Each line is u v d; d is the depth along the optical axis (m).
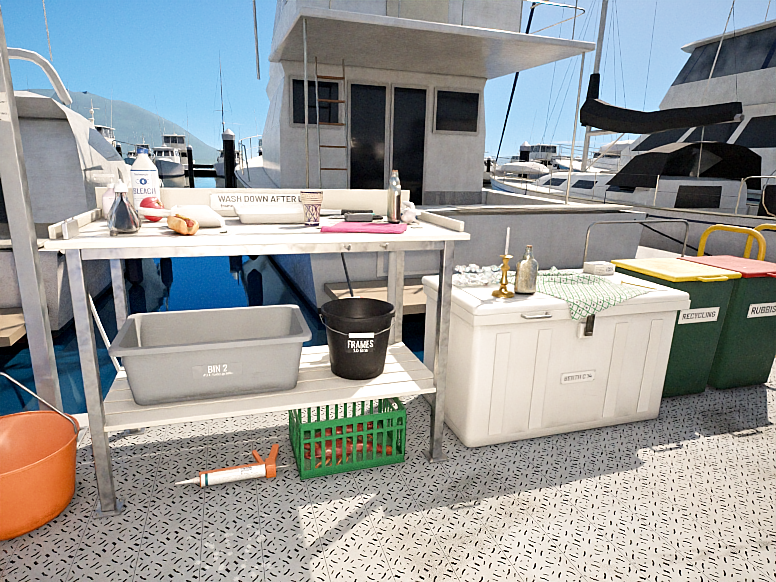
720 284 2.331
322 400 1.711
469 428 1.966
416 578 1.355
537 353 1.957
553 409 2.061
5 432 1.673
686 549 1.484
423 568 1.389
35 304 1.783
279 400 1.703
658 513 1.636
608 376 2.104
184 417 1.576
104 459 1.529
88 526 1.514
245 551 1.433
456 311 1.951
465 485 1.755
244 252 1.502
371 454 1.912
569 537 1.520
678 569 1.408
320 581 1.337
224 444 1.968
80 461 1.835
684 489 1.763
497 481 1.781
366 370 1.865
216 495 1.668
